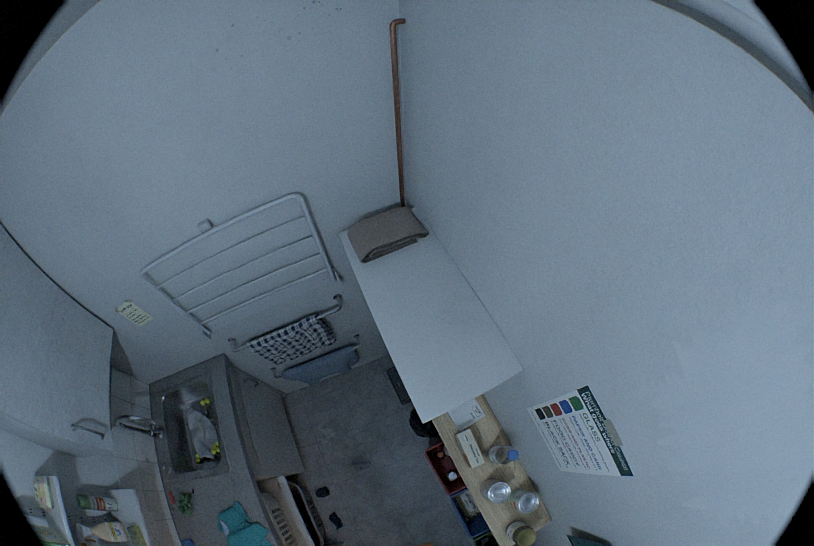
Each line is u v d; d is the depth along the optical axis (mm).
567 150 279
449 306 697
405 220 796
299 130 588
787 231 57
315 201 789
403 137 738
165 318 806
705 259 155
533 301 483
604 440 365
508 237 486
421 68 481
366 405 1879
